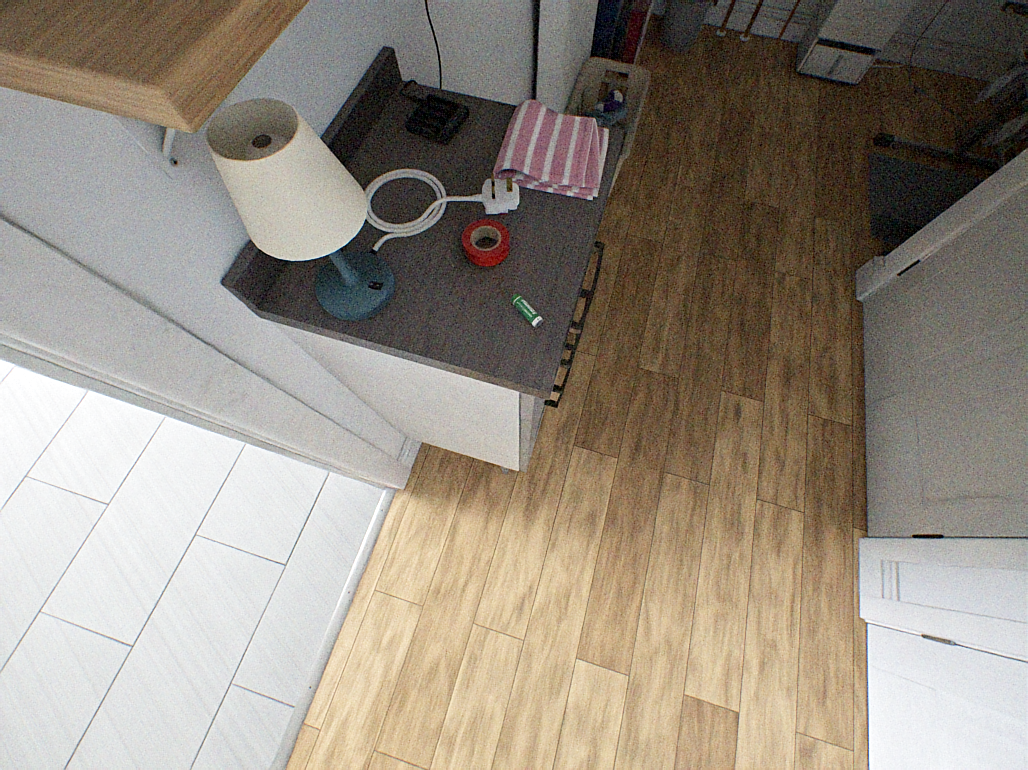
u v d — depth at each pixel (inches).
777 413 56.10
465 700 43.33
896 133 77.55
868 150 75.65
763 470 53.15
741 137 76.10
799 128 77.40
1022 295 39.85
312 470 51.81
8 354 13.36
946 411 44.33
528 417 24.91
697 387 57.25
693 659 45.19
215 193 17.22
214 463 51.84
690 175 72.21
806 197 70.94
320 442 29.23
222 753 41.22
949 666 37.12
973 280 45.43
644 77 68.75
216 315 18.90
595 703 43.50
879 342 56.94
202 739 41.59
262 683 43.45
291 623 45.56
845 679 44.82
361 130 24.14
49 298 12.22
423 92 26.44
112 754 40.96
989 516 37.39
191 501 50.08
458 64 35.68
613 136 25.35
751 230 67.92
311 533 49.07
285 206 13.37
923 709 38.27
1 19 7.07
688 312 61.75
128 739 41.44
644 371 57.97
